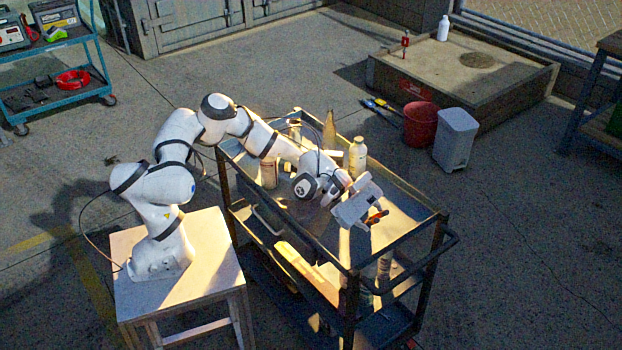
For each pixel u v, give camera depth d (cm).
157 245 149.5
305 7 553.2
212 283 152.8
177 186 133.9
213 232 170.1
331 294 187.5
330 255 155.5
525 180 318.2
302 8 551.3
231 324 223.3
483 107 338.9
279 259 205.5
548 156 337.7
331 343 210.4
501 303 244.4
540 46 407.0
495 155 339.7
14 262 271.3
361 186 144.9
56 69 455.3
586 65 379.0
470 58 393.5
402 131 364.8
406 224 170.6
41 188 320.8
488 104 341.2
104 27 531.9
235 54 472.8
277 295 230.5
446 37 426.1
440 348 225.8
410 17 504.7
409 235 164.3
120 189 136.3
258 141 158.4
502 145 348.7
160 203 145.8
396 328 215.5
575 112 318.7
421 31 499.8
